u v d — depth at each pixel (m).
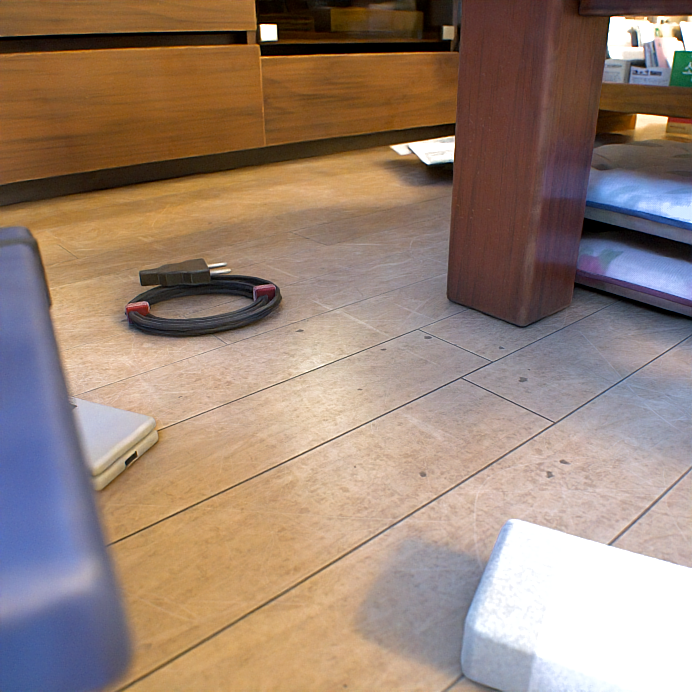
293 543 0.287
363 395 0.407
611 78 1.305
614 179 0.536
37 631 0.066
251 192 0.959
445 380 0.423
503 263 0.489
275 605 0.255
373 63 1.213
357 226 0.774
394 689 0.220
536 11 0.405
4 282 0.150
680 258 0.514
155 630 0.244
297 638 0.240
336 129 1.210
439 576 0.268
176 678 0.225
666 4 0.363
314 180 1.034
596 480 0.324
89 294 0.578
